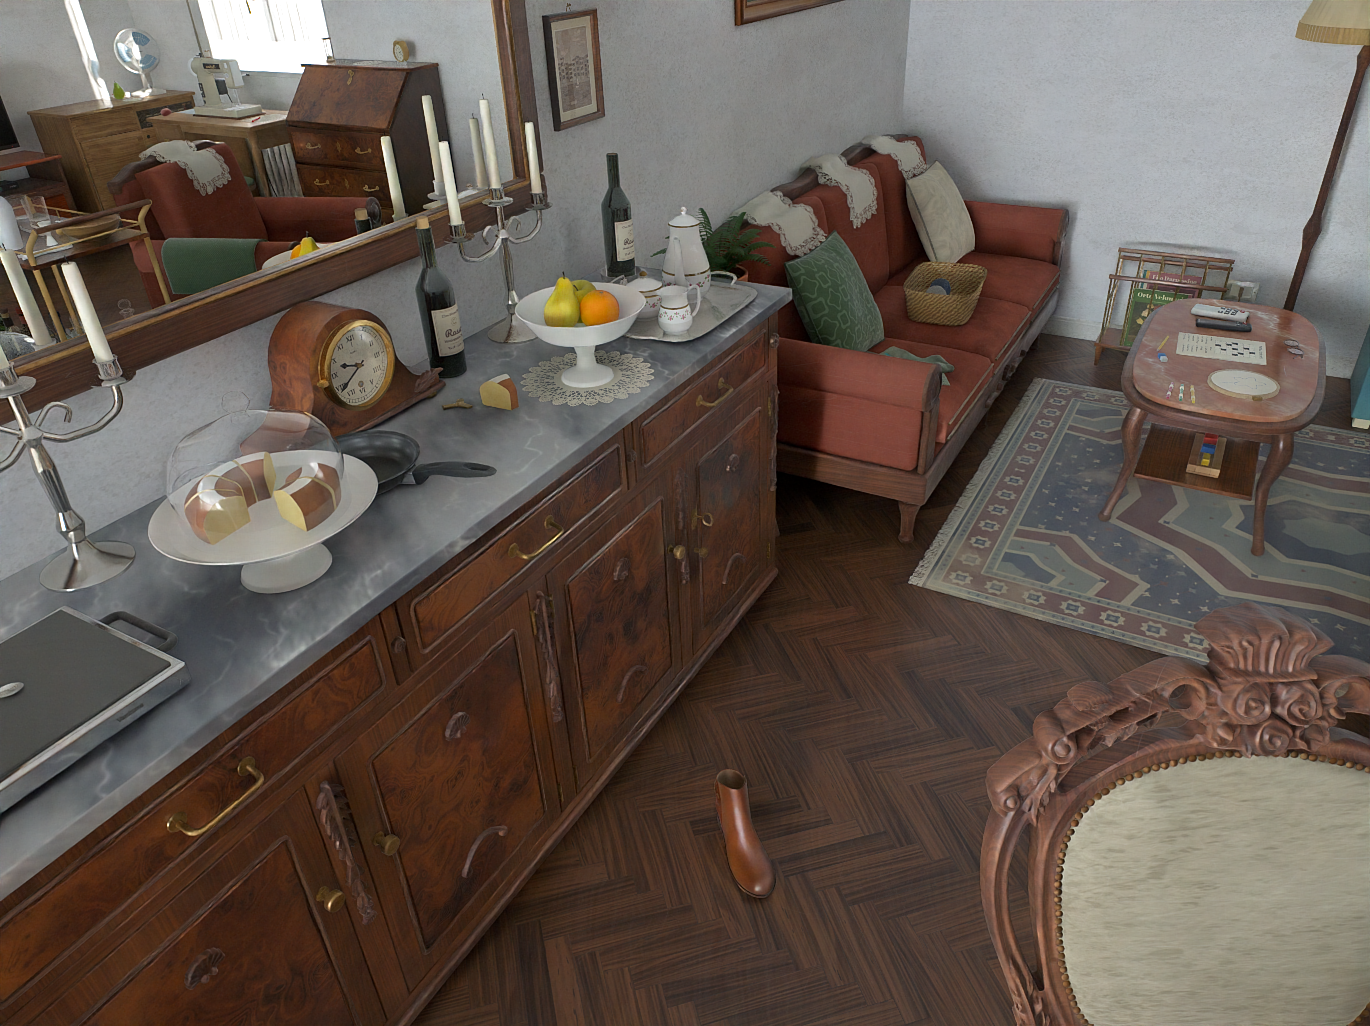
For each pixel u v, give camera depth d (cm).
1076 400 378.7
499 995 179.3
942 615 269.3
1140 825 99.9
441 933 170.8
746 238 248.8
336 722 135.4
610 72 236.4
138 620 123.6
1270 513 305.4
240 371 166.0
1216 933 102.9
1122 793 99.8
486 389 180.6
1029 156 407.9
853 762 224.5
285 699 125.8
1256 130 364.0
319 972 144.1
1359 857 99.6
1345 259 369.3
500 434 172.1
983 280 338.6
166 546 125.9
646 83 250.7
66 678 112.8
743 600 260.1
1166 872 101.0
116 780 105.1
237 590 134.6
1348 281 372.2
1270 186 370.2
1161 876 101.2
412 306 197.4
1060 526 303.8
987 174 419.9
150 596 134.1
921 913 190.4
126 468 152.2
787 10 304.0
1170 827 99.8
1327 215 365.5
